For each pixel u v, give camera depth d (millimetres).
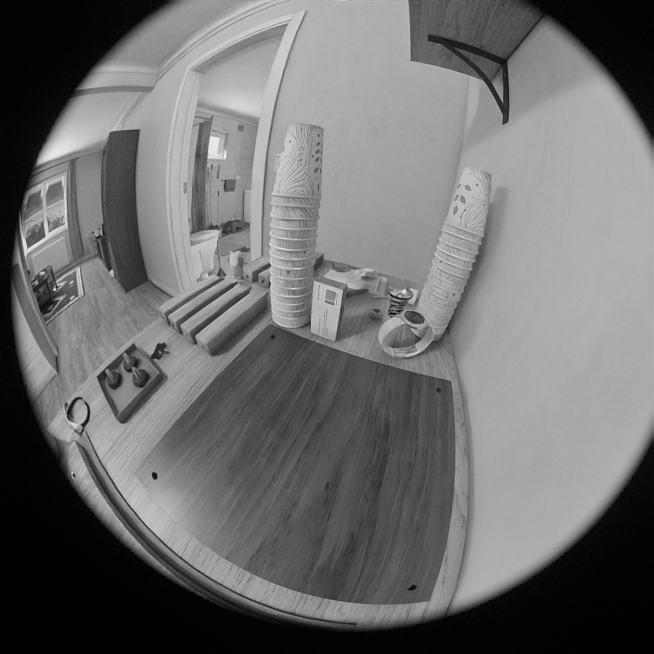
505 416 143
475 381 238
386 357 320
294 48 398
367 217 726
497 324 229
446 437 183
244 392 204
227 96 1542
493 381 195
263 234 874
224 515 68
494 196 286
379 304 470
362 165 639
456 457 164
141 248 1354
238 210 3711
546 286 140
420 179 610
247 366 241
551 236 135
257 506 90
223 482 100
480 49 114
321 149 234
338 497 117
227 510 74
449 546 55
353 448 170
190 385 193
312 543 67
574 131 56
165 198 950
